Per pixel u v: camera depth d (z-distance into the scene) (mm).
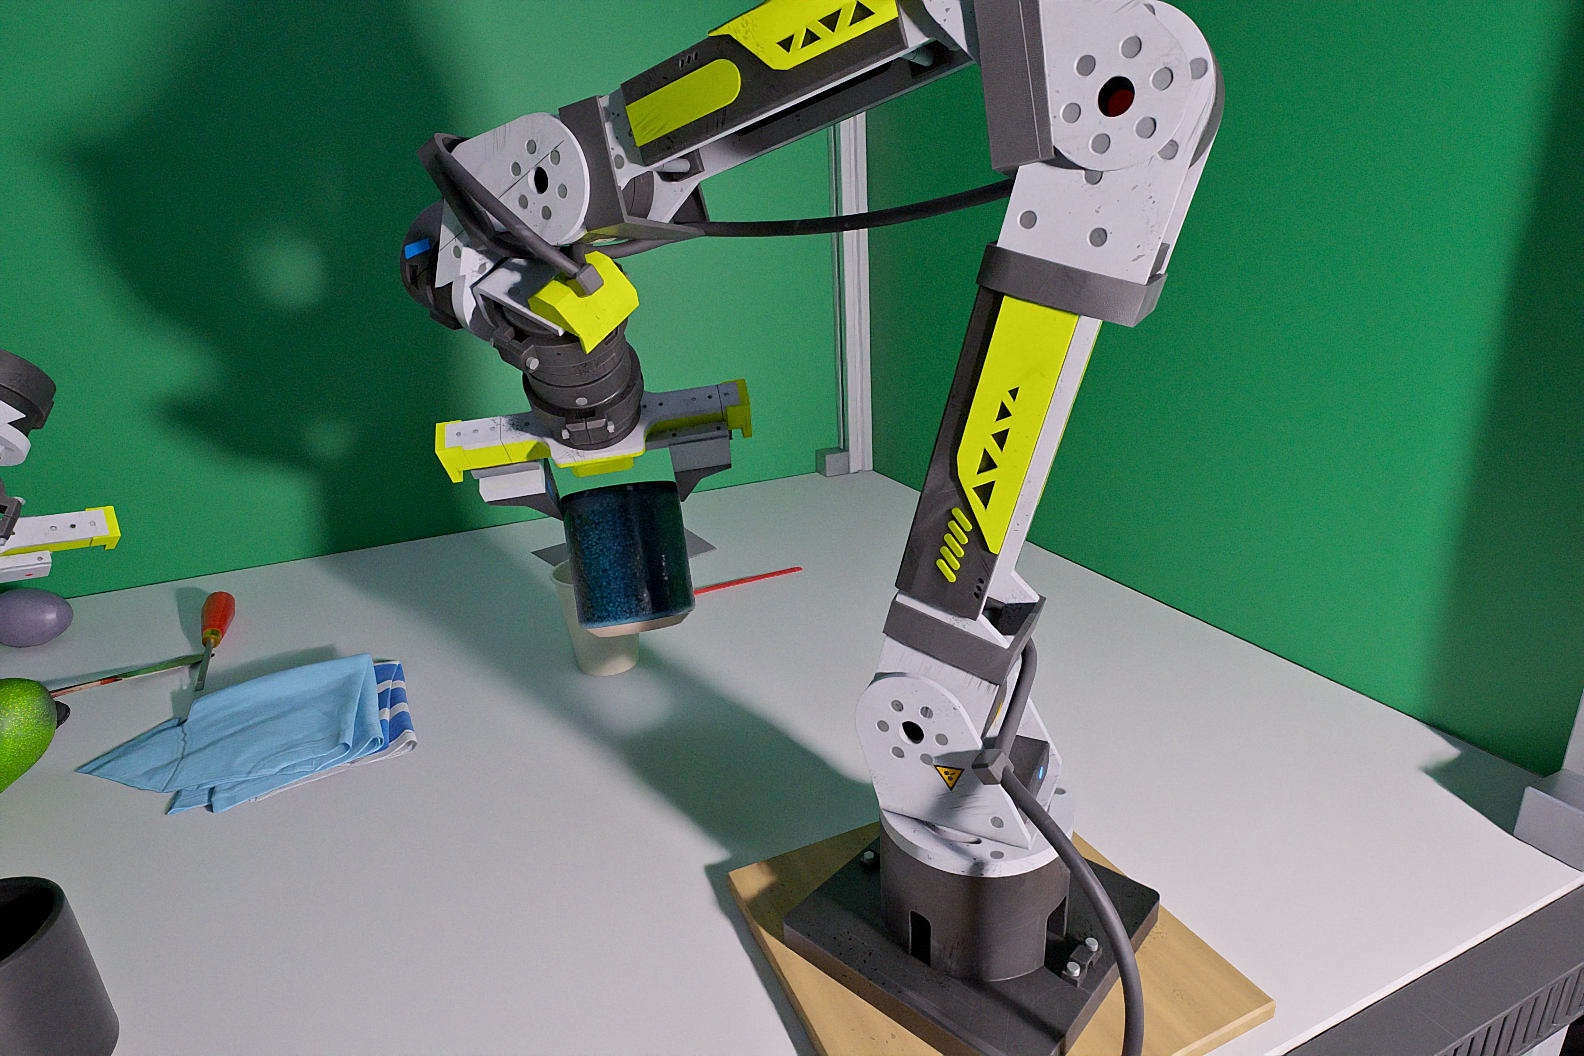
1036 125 290
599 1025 426
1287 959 443
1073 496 939
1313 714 652
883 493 1232
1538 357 531
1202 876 501
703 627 846
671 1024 425
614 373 469
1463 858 504
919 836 404
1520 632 567
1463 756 595
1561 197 507
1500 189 533
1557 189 508
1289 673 710
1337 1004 417
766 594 914
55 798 629
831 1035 402
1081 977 404
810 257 1251
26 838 587
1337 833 529
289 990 455
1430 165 566
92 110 891
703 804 586
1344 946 449
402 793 614
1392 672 650
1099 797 572
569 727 686
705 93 343
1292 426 689
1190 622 805
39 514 969
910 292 1162
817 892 468
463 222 415
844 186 1200
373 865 544
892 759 404
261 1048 423
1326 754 604
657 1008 434
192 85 918
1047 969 413
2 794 637
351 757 639
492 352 1113
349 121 982
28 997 363
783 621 850
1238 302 713
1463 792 559
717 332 1227
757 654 787
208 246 962
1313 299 654
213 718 700
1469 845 514
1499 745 591
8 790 642
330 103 970
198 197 946
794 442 1325
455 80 1013
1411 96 569
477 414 1127
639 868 530
